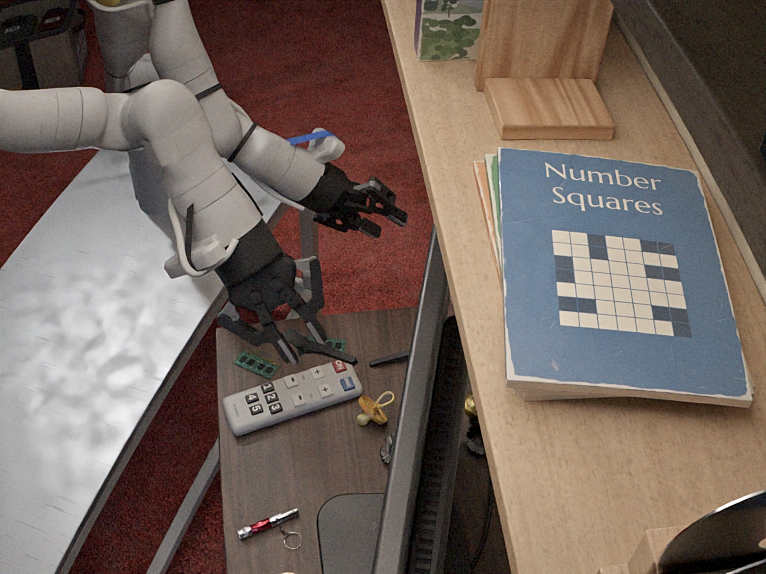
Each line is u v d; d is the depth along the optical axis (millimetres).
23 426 1312
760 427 545
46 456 1293
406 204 2240
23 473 1278
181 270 907
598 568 496
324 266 2130
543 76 657
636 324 540
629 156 644
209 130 854
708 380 526
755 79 200
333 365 1311
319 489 1253
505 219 569
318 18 2628
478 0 627
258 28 2589
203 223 895
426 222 2216
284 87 2440
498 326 560
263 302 978
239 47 2534
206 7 2650
